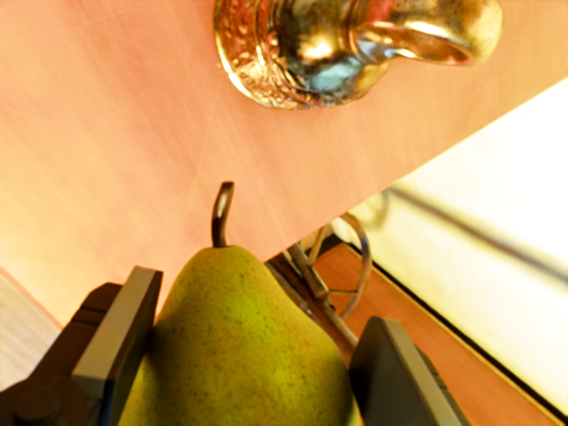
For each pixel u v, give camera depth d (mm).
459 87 235
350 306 809
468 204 659
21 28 139
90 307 77
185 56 165
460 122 247
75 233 175
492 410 764
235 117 185
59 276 180
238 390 79
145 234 189
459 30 85
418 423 72
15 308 1043
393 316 1023
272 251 226
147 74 162
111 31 151
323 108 202
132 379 80
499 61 240
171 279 205
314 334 100
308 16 119
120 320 70
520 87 256
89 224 176
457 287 839
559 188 483
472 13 83
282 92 151
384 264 1164
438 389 78
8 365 1098
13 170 156
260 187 206
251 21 138
